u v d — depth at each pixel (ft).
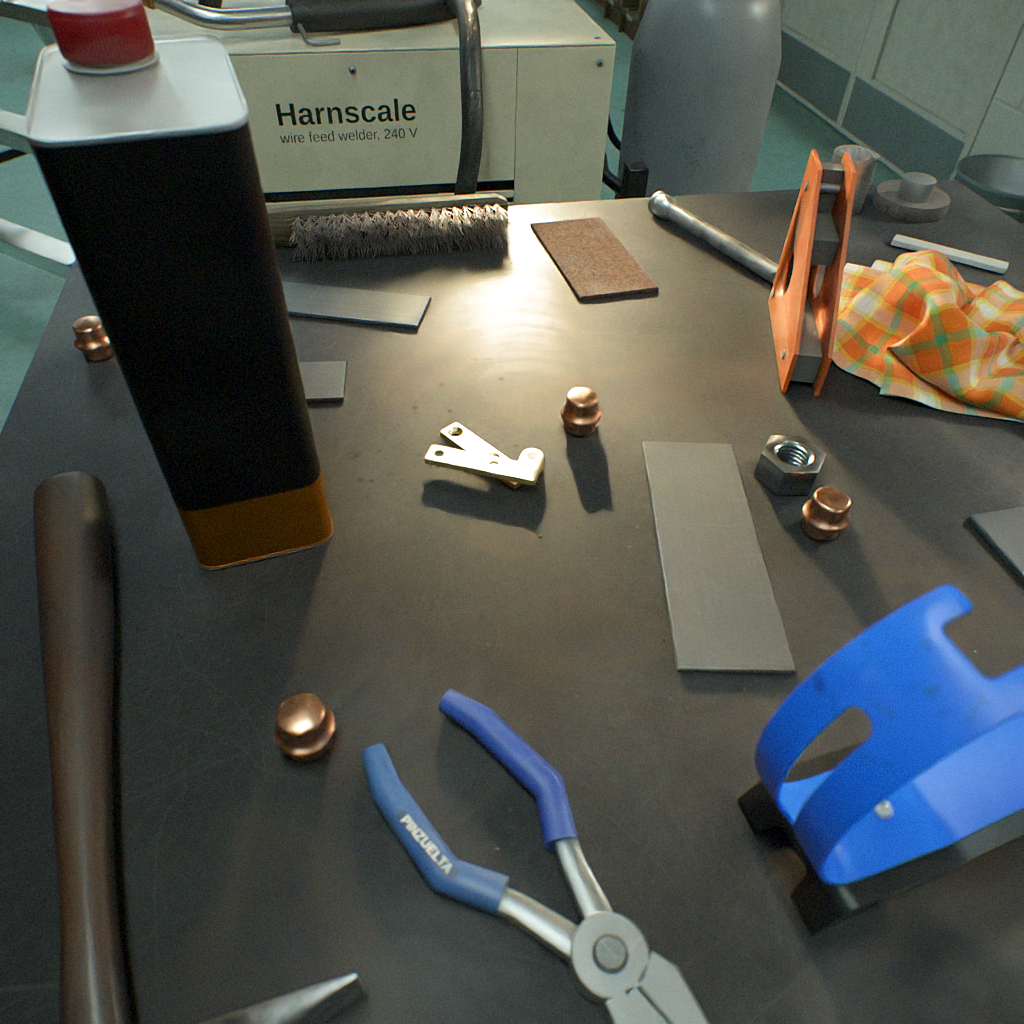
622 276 1.853
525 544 1.242
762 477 1.352
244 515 1.132
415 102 2.515
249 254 0.878
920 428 1.482
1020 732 0.896
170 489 1.077
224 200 0.829
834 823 0.671
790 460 1.381
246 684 1.046
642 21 2.967
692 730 1.015
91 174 0.769
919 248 1.993
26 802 0.924
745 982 0.809
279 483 1.114
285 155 2.552
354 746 0.986
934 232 2.093
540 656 1.091
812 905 0.839
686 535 1.251
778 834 0.920
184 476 1.050
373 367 1.578
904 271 1.635
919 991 0.807
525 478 1.306
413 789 0.948
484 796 0.944
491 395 1.521
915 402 1.541
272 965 0.809
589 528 1.271
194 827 0.908
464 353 1.623
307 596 1.156
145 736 0.989
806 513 1.252
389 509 1.290
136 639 1.093
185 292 0.881
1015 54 7.396
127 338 0.895
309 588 1.166
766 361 1.631
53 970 0.800
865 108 10.077
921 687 0.628
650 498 1.325
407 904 0.854
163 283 0.866
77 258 0.834
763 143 10.360
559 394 1.529
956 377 1.496
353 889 0.864
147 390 0.948
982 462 1.415
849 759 0.656
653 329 1.708
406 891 0.864
